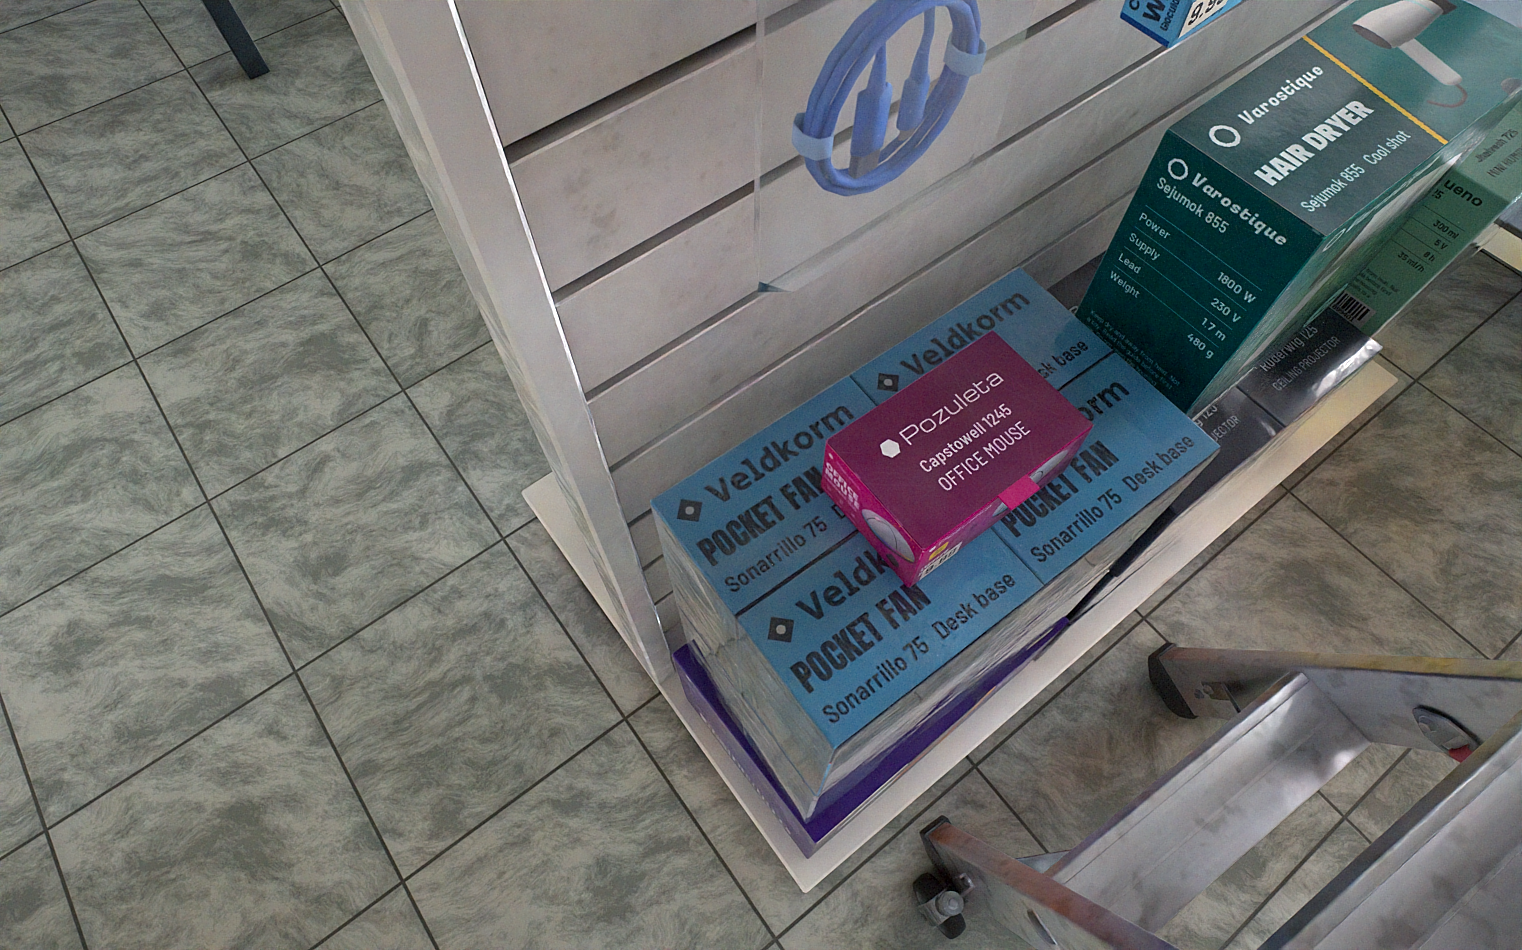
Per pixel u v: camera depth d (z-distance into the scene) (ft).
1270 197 1.765
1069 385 2.063
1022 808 3.762
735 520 1.906
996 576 1.840
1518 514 4.398
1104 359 2.117
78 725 3.960
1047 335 2.133
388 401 4.766
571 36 1.201
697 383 2.104
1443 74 1.928
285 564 4.320
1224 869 2.782
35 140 5.735
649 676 4.047
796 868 3.361
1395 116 1.869
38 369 4.882
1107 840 2.825
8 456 4.621
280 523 4.426
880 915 3.573
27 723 3.967
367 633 4.151
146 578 4.291
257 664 4.084
